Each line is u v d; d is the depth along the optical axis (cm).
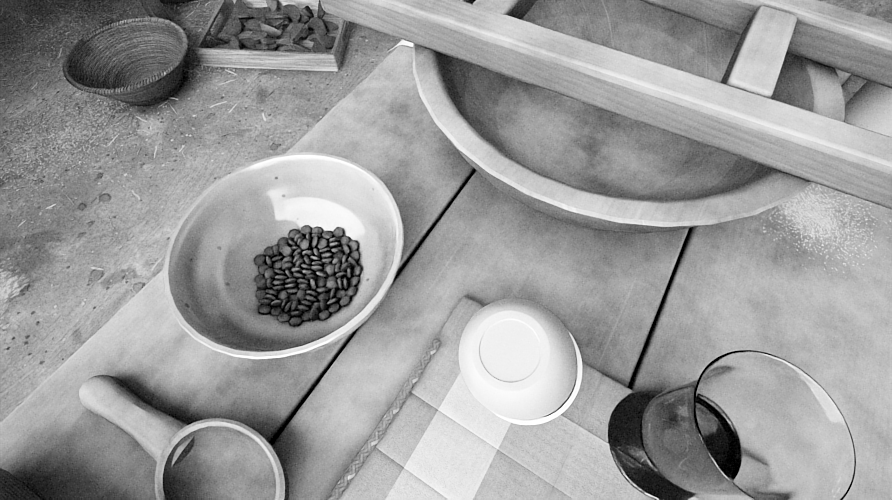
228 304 30.5
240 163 117.5
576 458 27.7
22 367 89.6
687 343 32.0
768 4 30.8
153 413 27.7
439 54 34.3
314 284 32.0
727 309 33.4
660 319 33.1
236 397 30.0
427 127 43.1
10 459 28.0
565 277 34.7
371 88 45.9
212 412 29.5
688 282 34.6
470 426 28.7
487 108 40.3
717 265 35.3
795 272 35.0
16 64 137.9
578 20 44.3
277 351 24.8
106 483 27.3
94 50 127.1
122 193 112.3
